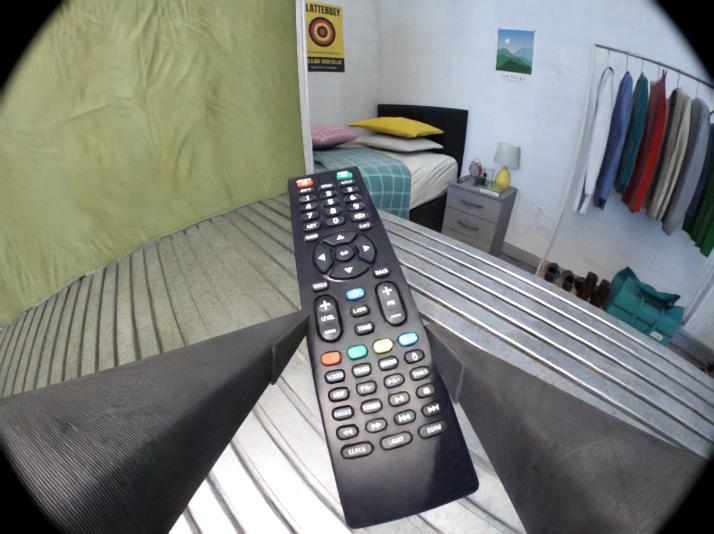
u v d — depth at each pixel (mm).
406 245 475
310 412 229
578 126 1114
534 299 348
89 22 181
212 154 541
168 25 310
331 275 121
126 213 447
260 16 428
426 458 74
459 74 1521
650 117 628
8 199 204
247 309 340
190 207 565
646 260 1052
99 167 358
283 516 149
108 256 438
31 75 142
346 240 134
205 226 573
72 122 268
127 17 234
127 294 359
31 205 259
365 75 1908
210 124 503
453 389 69
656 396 171
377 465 74
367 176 1134
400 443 77
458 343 85
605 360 237
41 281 315
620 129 681
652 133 620
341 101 1892
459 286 375
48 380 191
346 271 122
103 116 319
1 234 206
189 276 403
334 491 163
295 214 151
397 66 1835
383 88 2052
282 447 202
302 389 244
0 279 221
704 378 152
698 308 730
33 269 292
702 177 462
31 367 192
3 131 144
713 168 430
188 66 395
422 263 427
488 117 1544
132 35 267
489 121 1554
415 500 65
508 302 348
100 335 276
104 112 317
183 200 543
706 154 412
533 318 313
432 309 337
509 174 1532
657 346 231
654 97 551
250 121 569
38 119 202
